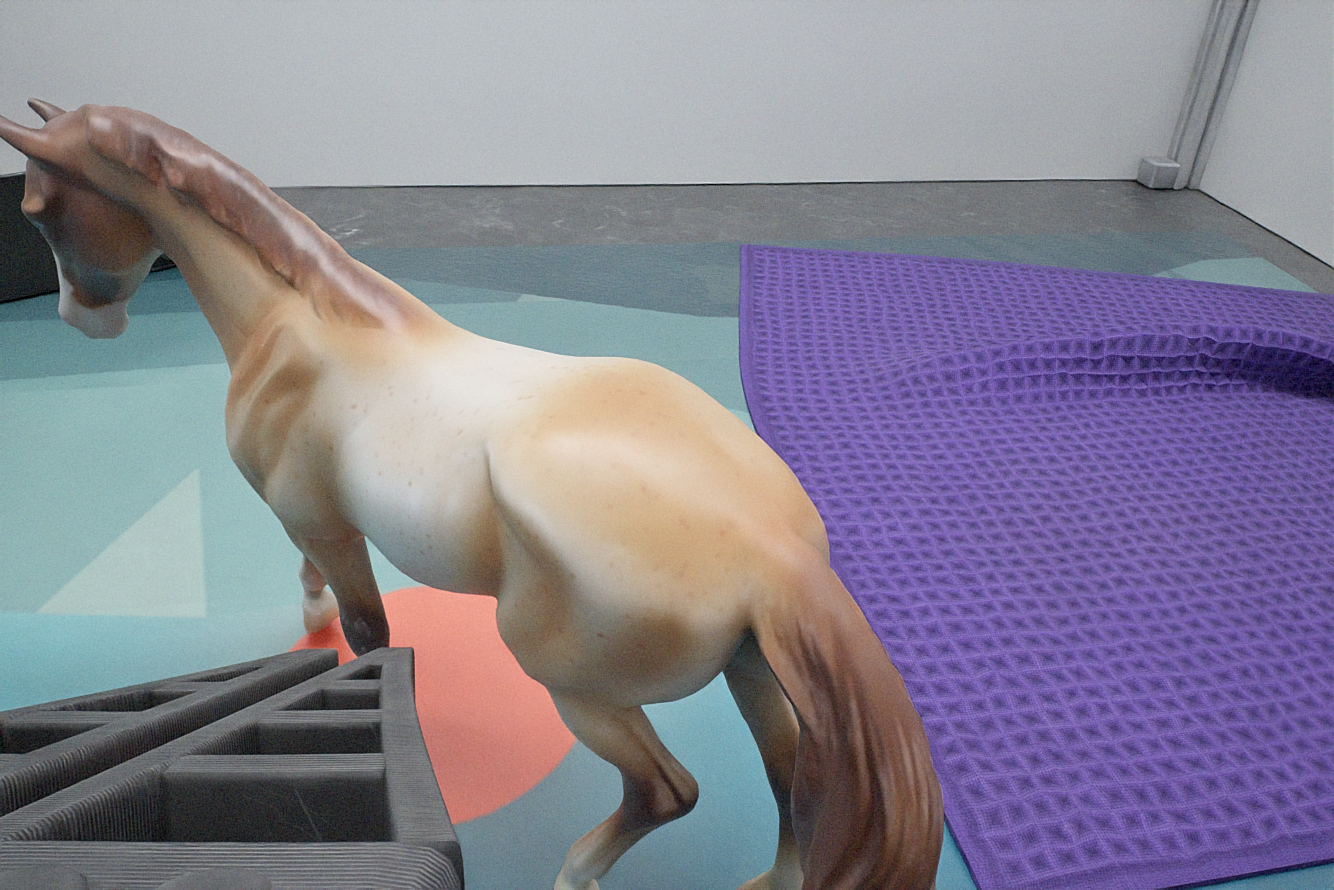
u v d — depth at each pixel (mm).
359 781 57
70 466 354
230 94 562
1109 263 578
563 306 486
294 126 578
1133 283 549
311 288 189
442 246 539
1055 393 433
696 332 473
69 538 322
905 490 371
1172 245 610
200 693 81
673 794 192
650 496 156
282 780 57
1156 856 247
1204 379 446
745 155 645
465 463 170
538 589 165
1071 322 502
